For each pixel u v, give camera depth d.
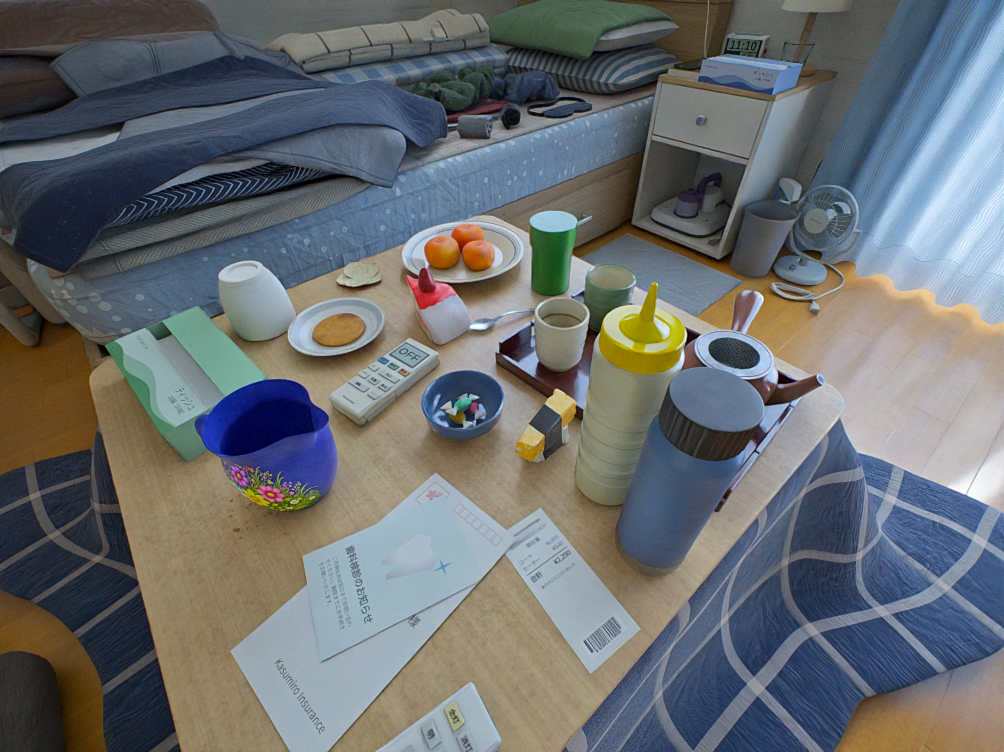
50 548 0.824
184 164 0.695
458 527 0.447
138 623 0.727
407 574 0.415
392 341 0.663
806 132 1.418
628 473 0.416
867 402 1.062
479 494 0.476
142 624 0.726
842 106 1.396
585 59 1.372
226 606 0.402
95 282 0.782
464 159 1.137
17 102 0.921
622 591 0.401
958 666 0.654
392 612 0.392
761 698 0.632
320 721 0.339
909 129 1.183
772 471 0.486
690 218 1.602
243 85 1.032
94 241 0.741
